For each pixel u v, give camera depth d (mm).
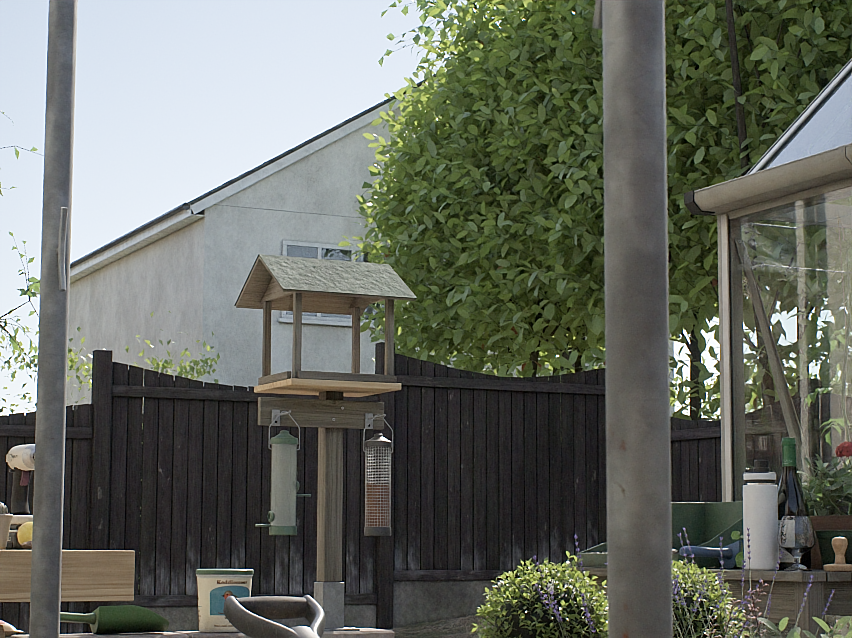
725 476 4885
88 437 10888
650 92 1190
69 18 2630
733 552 4159
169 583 11034
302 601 2576
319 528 4559
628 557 1152
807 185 4589
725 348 4909
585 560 4565
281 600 2562
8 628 4128
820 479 4293
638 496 1156
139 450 11044
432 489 11897
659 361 1171
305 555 11448
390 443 4515
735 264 4943
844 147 4358
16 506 4033
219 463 11263
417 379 11913
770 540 3927
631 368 1167
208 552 11165
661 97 1196
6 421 10700
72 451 10868
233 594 4362
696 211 4947
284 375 4442
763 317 4853
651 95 1190
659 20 1202
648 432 1161
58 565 2539
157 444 11116
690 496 11924
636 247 1176
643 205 1179
